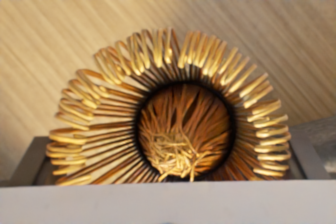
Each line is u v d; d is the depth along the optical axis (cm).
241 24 35.8
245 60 17.7
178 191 12.5
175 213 11.6
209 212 11.7
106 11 35.3
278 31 36.0
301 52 36.2
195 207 11.9
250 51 36.0
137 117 23.3
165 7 35.5
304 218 11.5
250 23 35.8
